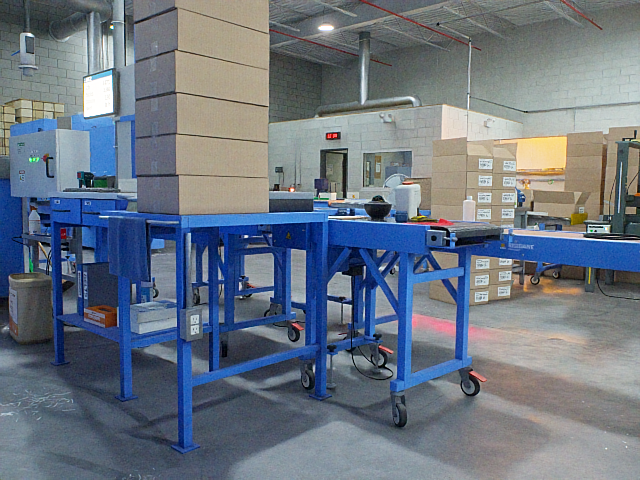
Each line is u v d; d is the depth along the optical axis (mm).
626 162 5402
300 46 17317
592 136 6884
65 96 13352
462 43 16040
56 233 3116
